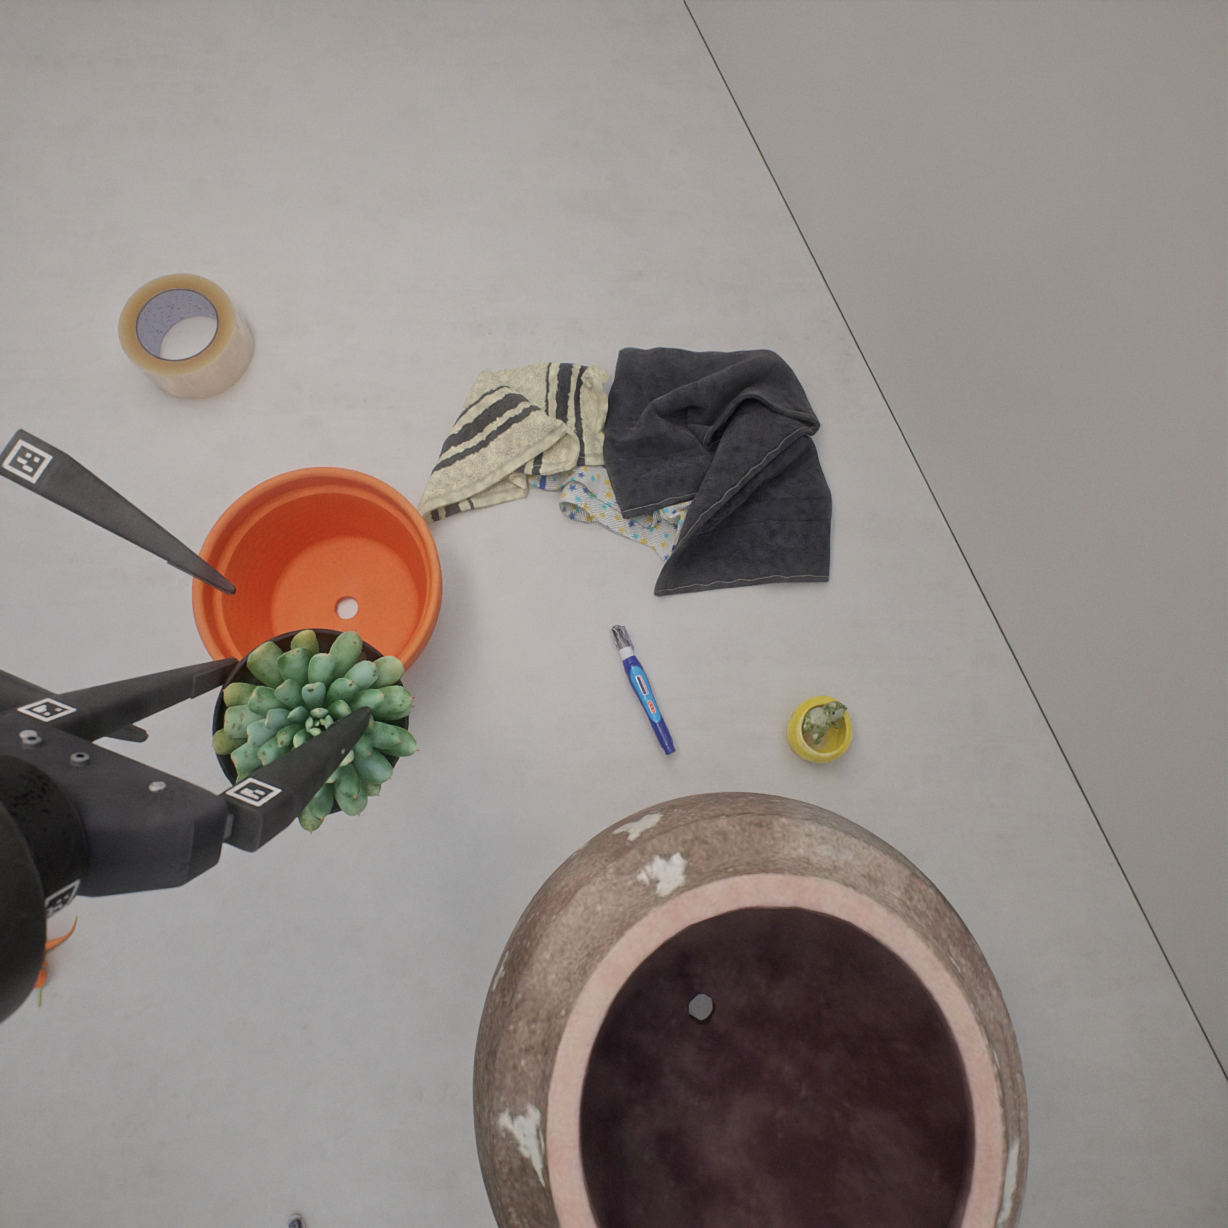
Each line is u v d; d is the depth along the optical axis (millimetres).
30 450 409
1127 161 535
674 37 1003
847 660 837
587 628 829
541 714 807
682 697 819
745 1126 717
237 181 921
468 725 800
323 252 908
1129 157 533
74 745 326
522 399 834
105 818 290
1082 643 743
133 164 919
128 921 742
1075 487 682
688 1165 700
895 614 852
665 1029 732
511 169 946
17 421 843
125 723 390
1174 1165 748
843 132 808
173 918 745
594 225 936
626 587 841
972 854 800
